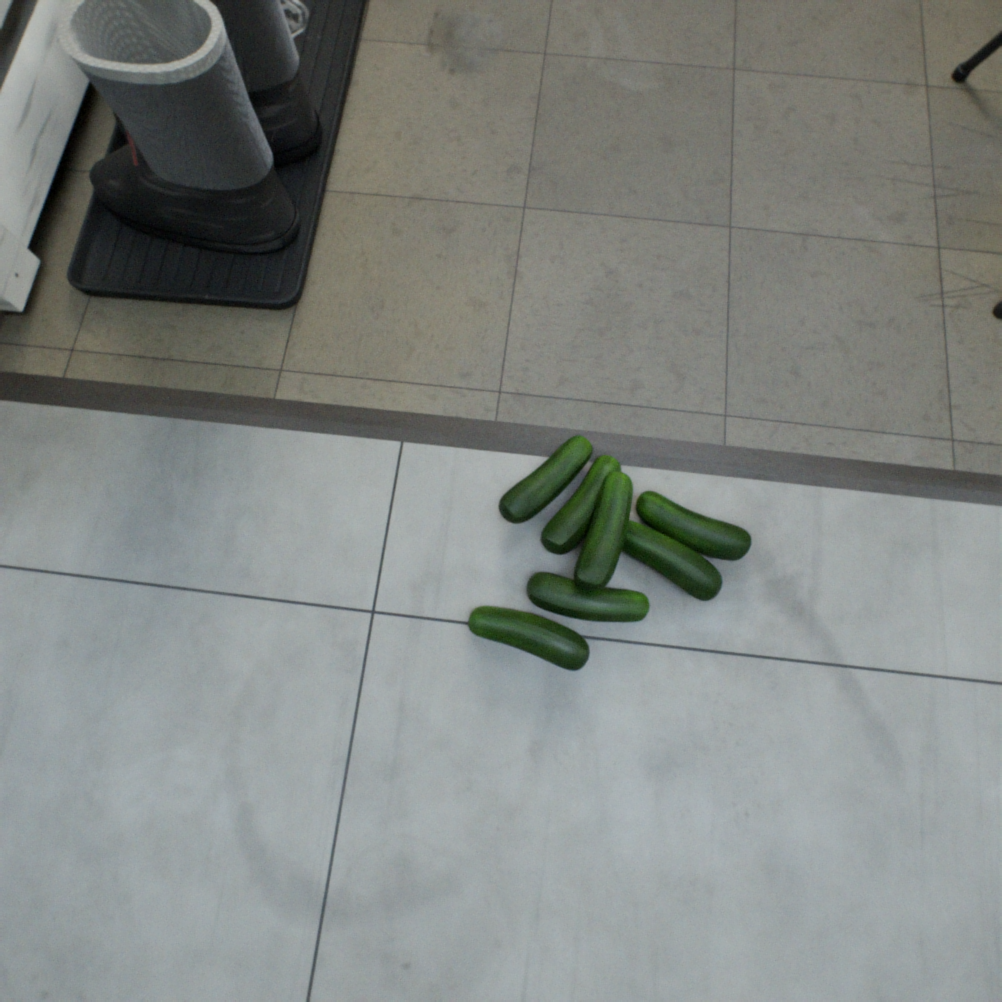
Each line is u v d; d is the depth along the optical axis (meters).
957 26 1.060
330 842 0.749
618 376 0.900
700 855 0.740
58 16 0.910
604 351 0.910
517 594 0.822
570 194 0.981
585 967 0.711
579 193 0.981
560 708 0.785
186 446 0.882
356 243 0.963
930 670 0.790
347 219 0.975
